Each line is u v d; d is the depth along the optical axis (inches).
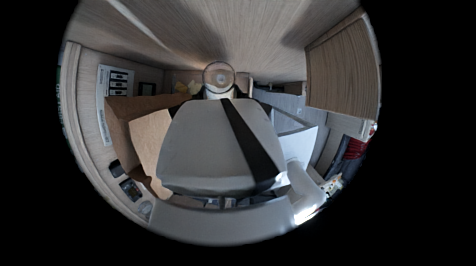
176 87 18.20
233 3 2.65
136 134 3.44
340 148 16.67
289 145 12.63
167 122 6.14
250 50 6.85
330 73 2.34
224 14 3.34
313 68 3.63
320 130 35.58
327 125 32.19
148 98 8.84
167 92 19.01
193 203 13.86
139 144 3.46
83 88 3.22
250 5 2.61
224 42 6.06
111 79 7.44
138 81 12.81
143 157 3.34
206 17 3.60
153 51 7.93
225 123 2.72
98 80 5.38
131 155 6.02
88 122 3.33
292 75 13.21
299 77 13.76
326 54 2.50
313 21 2.14
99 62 5.40
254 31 4.30
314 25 2.31
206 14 3.39
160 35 5.02
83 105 3.03
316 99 3.27
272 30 3.85
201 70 18.19
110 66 7.09
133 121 3.38
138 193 5.49
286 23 3.02
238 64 11.46
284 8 2.25
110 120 4.62
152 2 2.24
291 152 12.32
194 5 2.82
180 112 3.54
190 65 14.22
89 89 4.13
